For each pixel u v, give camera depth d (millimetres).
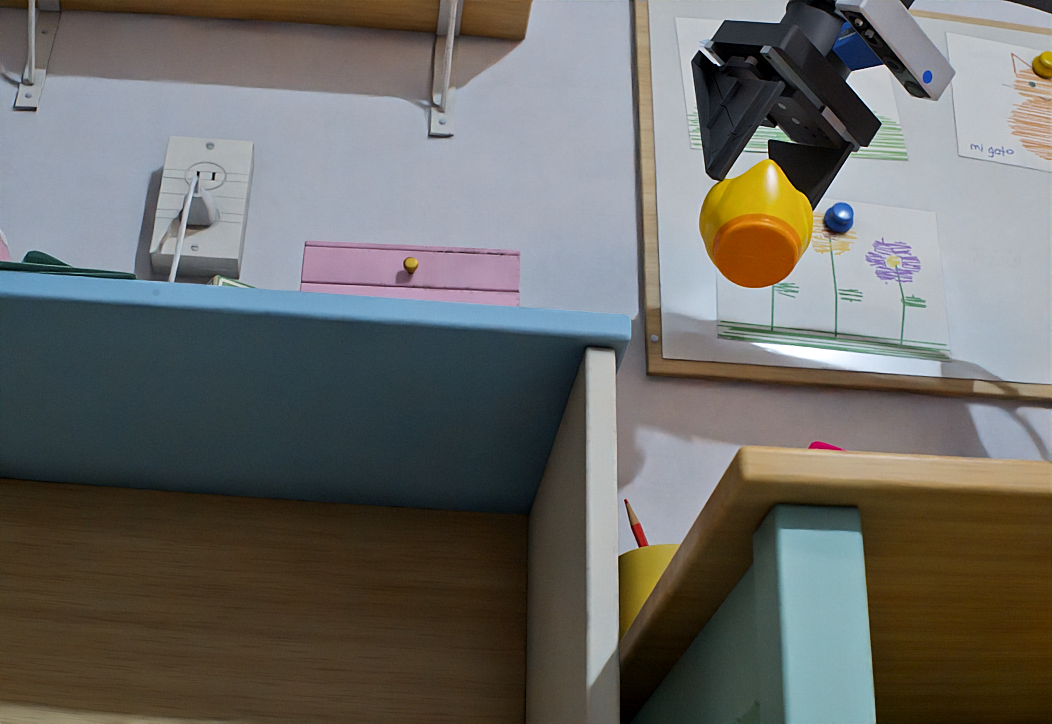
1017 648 847
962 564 716
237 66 1289
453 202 1249
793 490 633
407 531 1091
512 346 879
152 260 1161
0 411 968
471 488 1068
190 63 1285
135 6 1291
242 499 1086
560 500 936
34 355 896
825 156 927
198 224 1167
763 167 865
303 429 984
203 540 1067
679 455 1164
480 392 932
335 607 1057
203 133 1252
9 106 1241
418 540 1089
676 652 844
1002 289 1262
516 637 1063
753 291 1227
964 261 1271
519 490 1070
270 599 1053
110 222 1199
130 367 909
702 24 1360
